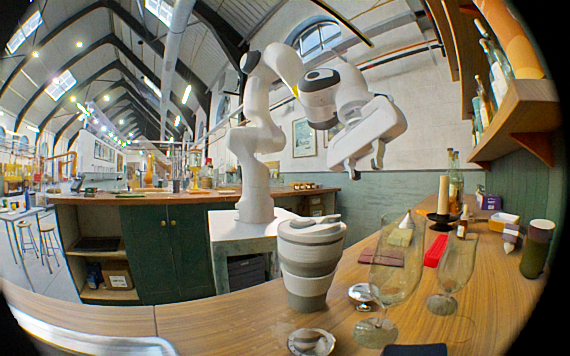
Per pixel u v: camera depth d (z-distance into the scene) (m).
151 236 1.056
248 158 0.699
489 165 0.657
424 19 0.943
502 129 0.145
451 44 0.570
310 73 0.403
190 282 1.185
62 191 2.201
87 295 0.668
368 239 0.462
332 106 0.434
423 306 0.148
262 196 0.708
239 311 0.202
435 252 0.257
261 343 0.143
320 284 0.191
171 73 5.667
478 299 0.092
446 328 0.087
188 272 1.185
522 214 0.159
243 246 0.511
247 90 0.730
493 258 0.150
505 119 0.110
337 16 0.923
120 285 0.937
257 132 0.708
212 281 1.280
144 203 1.014
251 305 0.218
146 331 0.124
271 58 0.544
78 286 0.649
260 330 0.166
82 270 0.813
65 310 0.072
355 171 0.320
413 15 0.964
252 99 0.714
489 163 0.657
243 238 0.513
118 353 0.068
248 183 0.706
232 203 1.407
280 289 0.262
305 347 0.124
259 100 0.715
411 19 1.058
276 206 2.143
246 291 0.254
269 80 0.728
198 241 1.250
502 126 0.135
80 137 2.371
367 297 0.197
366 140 0.293
